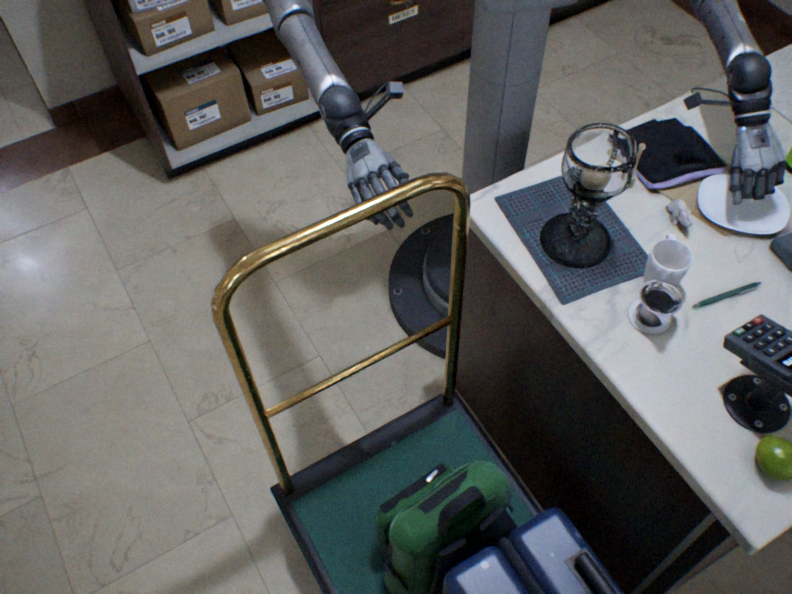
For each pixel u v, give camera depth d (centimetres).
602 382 127.3
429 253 218.1
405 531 129.3
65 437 202.3
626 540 152.1
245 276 108.9
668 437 118.1
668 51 290.0
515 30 144.1
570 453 157.8
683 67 284.5
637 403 121.5
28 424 204.7
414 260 228.5
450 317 153.7
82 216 247.4
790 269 136.2
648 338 128.4
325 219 111.9
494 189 148.7
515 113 161.7
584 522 167.9
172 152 248.3
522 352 156.8
